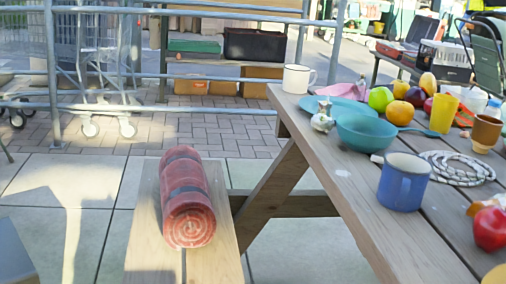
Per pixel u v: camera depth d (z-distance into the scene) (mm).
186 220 955
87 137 2624
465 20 2776
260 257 1679
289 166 1275
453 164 883
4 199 1867
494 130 914
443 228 633
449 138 1044
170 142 2686
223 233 1074
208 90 3883
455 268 537
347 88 1324
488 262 550
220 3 3013
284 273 1597
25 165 2203
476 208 657
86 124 2575
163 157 1229
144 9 2209
